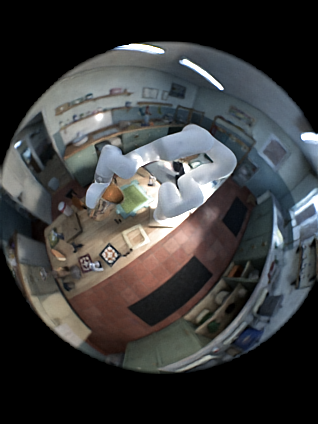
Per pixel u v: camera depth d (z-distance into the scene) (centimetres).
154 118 189.1
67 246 44.6
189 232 155.9
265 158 149.6
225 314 52.3
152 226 65.6
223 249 148.5
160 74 64.9
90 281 38.6
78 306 52.1
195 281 116.7
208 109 177.0
